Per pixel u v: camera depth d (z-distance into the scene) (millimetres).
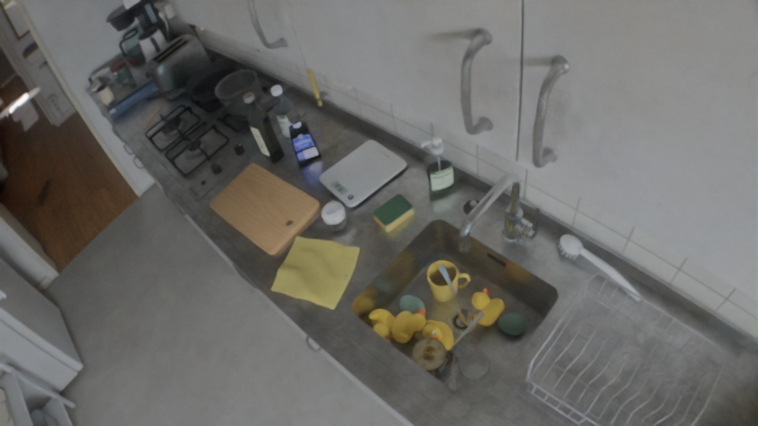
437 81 570
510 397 890
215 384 1928
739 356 799
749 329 781
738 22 241
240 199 1362
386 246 1191
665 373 836
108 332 2181
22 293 1852
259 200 1345
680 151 367
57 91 3662
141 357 2060
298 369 1934
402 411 909
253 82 1654
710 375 797
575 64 399
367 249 1194
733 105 290
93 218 2803
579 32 370
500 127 545
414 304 1185
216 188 1435
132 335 2152
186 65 1797
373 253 1184
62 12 1843
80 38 2015
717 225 378
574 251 1046
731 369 787
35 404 1781
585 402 845
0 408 1293
